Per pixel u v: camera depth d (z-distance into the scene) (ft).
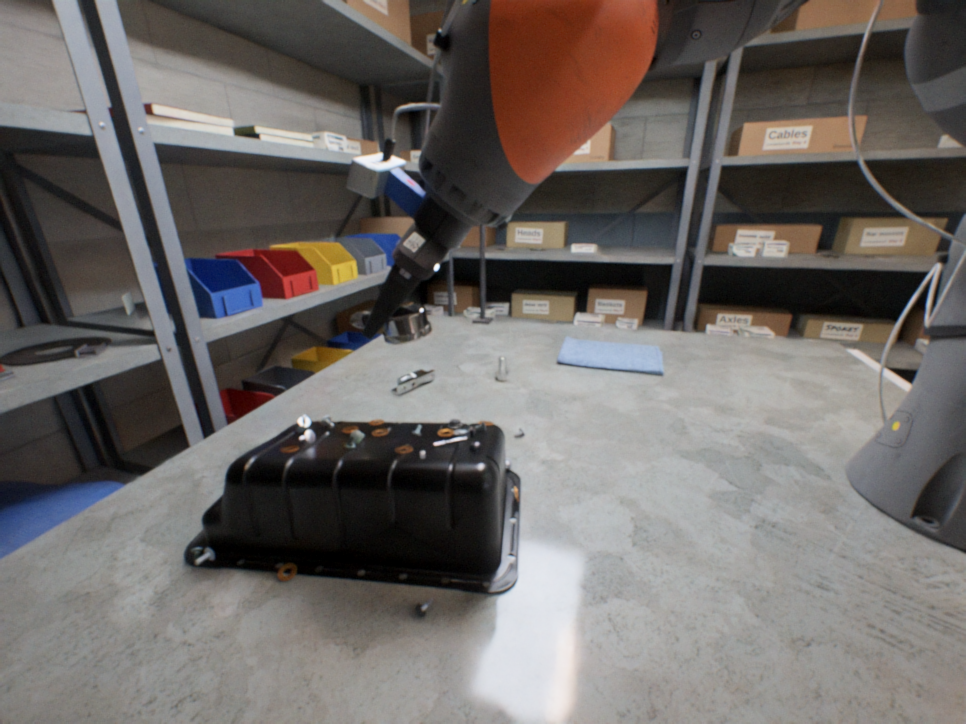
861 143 6.288
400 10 5.264
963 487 1.665
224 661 1.313
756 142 5.662
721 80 6.510
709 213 5.973
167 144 2.760
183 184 4.340
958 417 1.676
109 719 1.170
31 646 1.367
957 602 1.460
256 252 4.512
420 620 1.430
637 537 1.761
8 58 3.062
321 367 5.105
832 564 1.617
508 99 1.014
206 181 4.568
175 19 4.092
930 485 1.751
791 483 2.071
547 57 0.948
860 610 1.438
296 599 1.513
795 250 6.472
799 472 2.151
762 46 5.248
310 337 6.375
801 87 6.288
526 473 2.181
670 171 7.037
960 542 1.664
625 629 1.388
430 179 1.186
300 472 1.547
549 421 2.681
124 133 2.551
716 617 1.422
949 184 6.133
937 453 1.731
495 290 8.982
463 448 1.651
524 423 2.663
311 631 1.399
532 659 1.303
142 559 1.694
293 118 5.597
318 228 6.274
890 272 6.662
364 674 1.270
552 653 1.319
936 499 1.757
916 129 6.045
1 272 3.152
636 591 1.521
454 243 1.340
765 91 6.436
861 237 6.205
